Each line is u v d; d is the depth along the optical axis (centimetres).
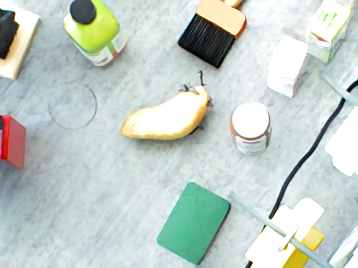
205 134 144.9
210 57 143.3
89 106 145.6
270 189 144.1
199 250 140.4
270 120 132.6
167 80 145.7
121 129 139.3
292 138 144.6
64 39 146.5
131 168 144.7
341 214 143.6
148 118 137.7
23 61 146.3
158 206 144.2
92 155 145.0
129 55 146.1
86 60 146.2
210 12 143.5
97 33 133.9
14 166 142.2
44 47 146.4
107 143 145.1
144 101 145.5
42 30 146.6
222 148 144.7
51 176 144.9
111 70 146.0
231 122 132.4
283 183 143.7
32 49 146.4
